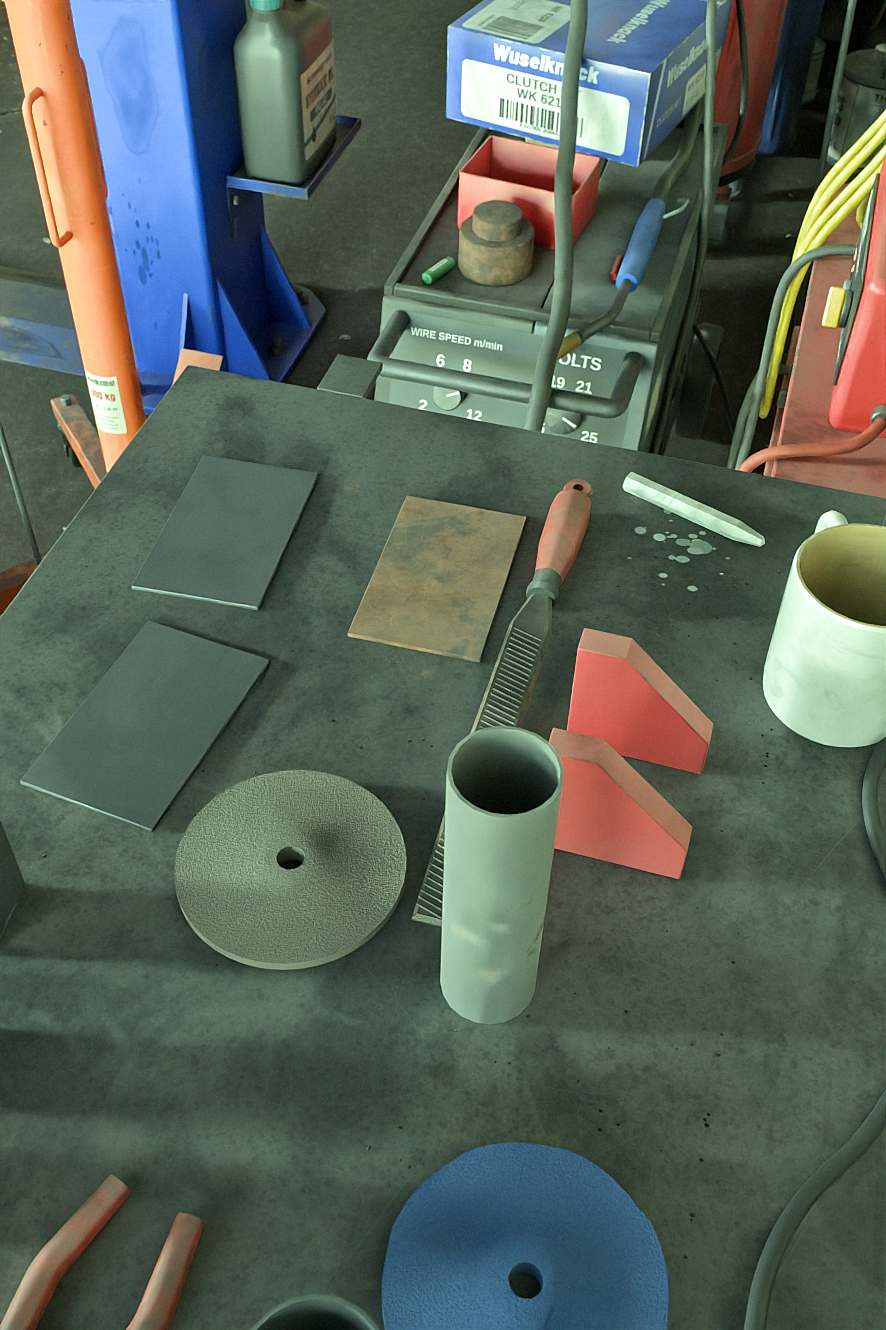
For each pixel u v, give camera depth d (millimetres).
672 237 1656
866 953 634
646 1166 563
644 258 1562
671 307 1553
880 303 1059
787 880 662
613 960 630
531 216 1609
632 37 1619
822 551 708
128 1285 527
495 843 501
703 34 1666
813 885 660
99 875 658
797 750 719
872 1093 586
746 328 2614
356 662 759
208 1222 544
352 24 3592
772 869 666
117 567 810
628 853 657
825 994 619
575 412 1452
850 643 661
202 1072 588
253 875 648
